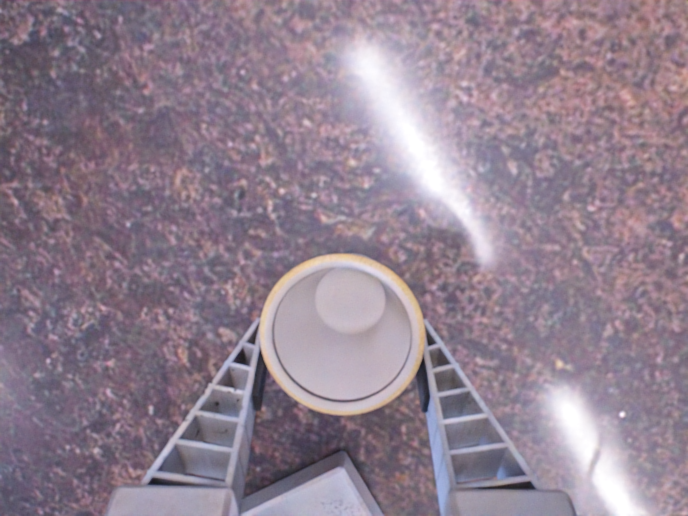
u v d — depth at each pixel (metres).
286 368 0.148
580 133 0.186
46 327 0.217
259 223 0.202
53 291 0.214
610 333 0.196
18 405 0.224
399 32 0.186
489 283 0.197
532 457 0.206
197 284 0.208
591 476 0.205
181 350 0.213
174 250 0.207
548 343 0.198
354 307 0.194
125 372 0.217
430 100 0.189
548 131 0.187
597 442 0.203
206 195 0.202
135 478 0.224
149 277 0.209
